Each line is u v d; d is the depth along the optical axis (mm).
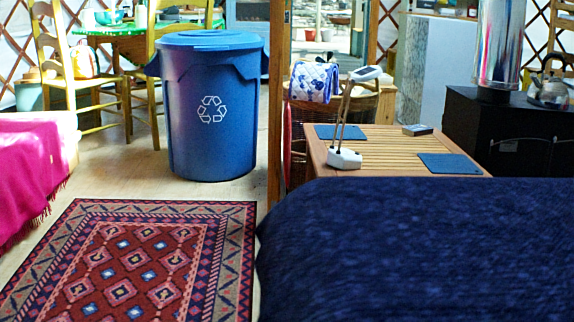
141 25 2679
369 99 2092
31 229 1809
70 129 2215
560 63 4462
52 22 3801
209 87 2146
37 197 1719
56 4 2237
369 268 537
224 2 4949
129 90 2972
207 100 2171
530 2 4504
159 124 3351
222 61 2098
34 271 1511
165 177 2403
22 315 1278
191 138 2257
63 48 2356
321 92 1941
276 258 669
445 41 2901
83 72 2592
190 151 2288
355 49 7174
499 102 1638
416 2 4180
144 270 1582
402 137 1658
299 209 733
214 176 2334
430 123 3110
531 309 450
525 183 795
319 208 707
